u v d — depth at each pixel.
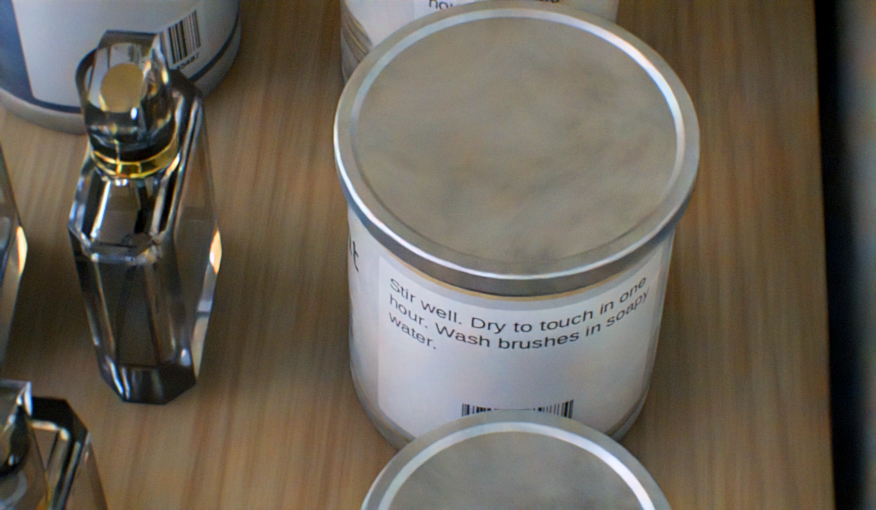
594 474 0.539
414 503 0.533
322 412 0.666
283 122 0.747
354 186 0.568
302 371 0.676
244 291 0.697
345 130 0.581
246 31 0.776
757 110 0.754
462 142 0.581
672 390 0.674
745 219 0.721
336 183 0.728
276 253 0.708
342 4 0.724
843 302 0.736
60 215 0.717
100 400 0.668
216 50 0.742
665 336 0.688
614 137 0.584
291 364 0.678
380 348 0.619
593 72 0.600
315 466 0.653
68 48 0.701
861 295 0.699
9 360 0.677
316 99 0.754
